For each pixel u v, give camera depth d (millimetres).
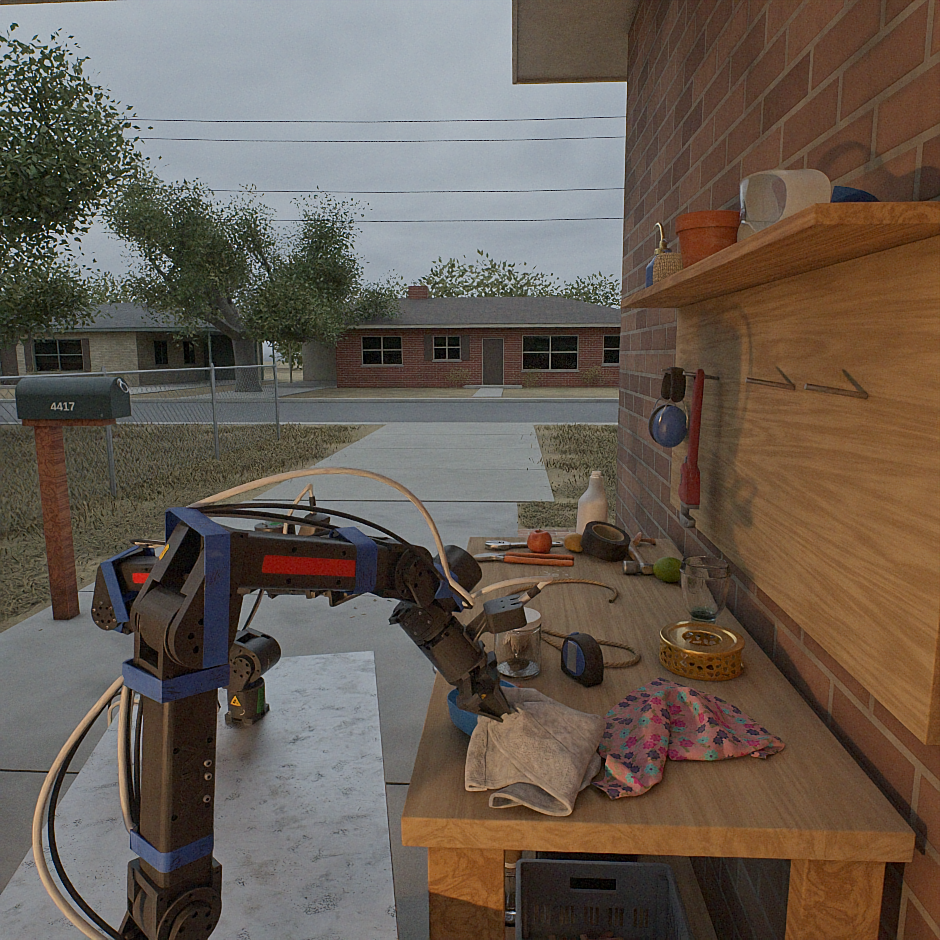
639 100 2508
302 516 5971
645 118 2392
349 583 717
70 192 10969
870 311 834
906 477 756
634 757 865
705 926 1404
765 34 1246
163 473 8048
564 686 1066
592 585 1532
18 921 743
